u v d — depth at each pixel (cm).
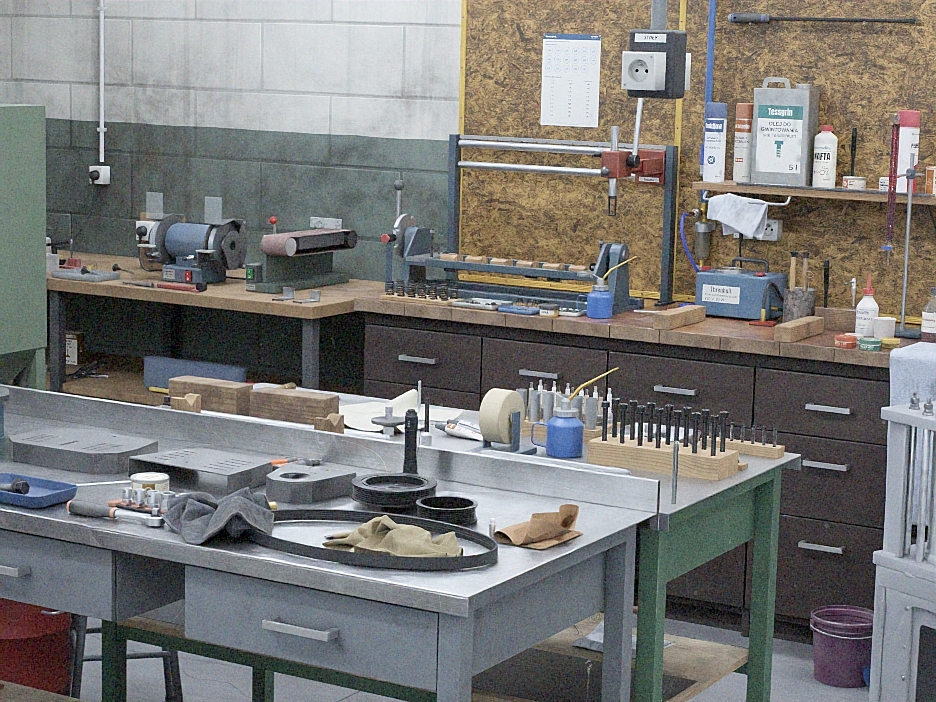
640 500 363.4
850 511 560.6
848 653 537.7
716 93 629.4
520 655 421.6
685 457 397.5
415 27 684.8
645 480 362.4
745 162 615.1
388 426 430.9
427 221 691.4
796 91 601.2
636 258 650.3
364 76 697.5
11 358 510.9
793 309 591.9
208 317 744.6
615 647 363.0
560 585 347.2
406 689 405.2
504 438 409.4
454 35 677.4
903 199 580.2
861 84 605.3
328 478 365.9
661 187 642.8
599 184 653.9
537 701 392.9
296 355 726.3
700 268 632.6
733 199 602.3
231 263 679.0
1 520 352.7
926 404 473.8
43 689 473.4
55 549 351.2
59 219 775.9
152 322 758.4
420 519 344.5
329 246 693.0
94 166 758.4
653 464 401.3
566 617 350.4
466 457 381.2
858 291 613.4
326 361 719.9
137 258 752.8
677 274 643.5
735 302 603.0
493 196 674.6
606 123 650.0
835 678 540.1
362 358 711.9
